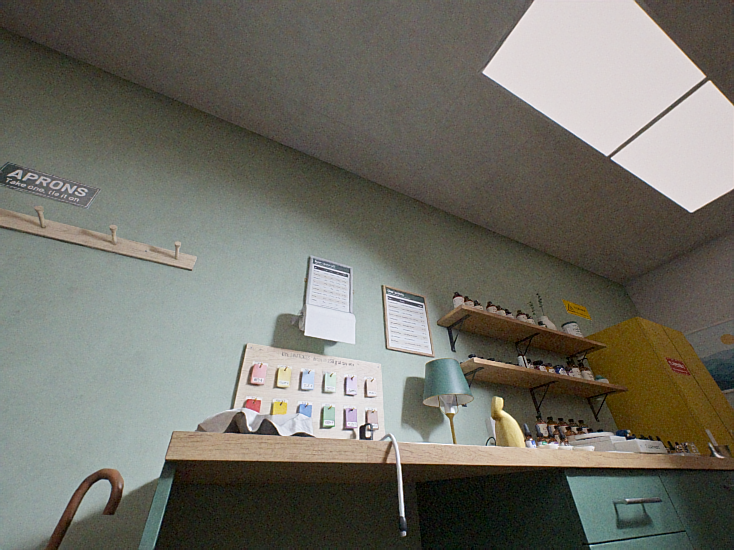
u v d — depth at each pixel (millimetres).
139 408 1006
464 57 1698
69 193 1259
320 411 1249
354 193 2150
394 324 1680
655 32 1619
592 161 2254
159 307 1193
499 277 2443
